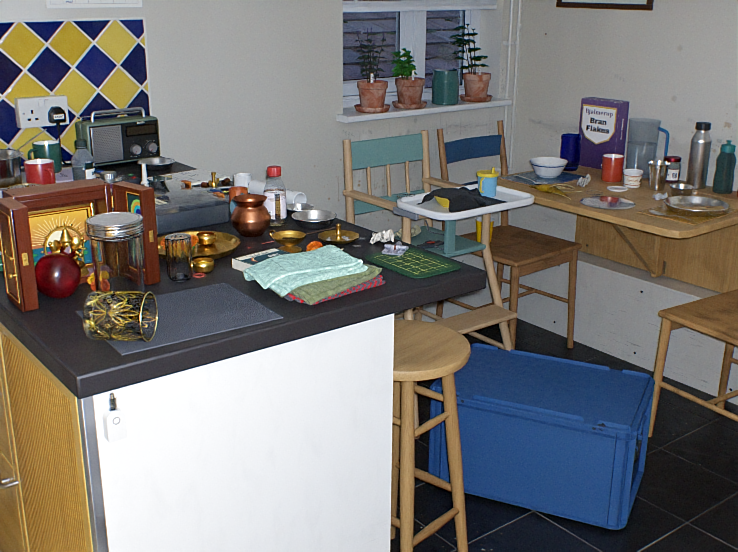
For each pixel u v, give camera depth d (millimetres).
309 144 3333
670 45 3298
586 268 3677
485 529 2494
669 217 2822
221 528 1564
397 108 3541
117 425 1363
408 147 3285
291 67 3199
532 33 3810
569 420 2437
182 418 1455
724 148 3104
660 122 3326
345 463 1710
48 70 2676
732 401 3249
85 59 2735
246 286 1680
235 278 1724
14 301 1571
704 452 2910
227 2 2983
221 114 3077
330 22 3251
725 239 3245
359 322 1607
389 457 1781
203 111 3032
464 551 2264
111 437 1362
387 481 1795
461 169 3851
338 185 3465
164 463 1456
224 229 2061
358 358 1660
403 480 2031
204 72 2997
